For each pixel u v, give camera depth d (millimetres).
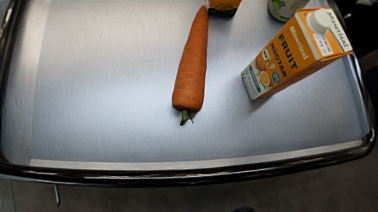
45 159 355
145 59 421
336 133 420
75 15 434
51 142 364
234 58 439
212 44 442
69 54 410
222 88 420
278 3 430
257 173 352
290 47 249
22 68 406
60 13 432
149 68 417
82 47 416
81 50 414
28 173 314
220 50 440
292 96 430
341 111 434
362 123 422
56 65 402
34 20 437
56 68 400
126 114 392
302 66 237
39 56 403
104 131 380
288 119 417
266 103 421
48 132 368
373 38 1046
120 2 450
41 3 450
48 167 333
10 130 371
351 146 407
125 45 425
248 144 398
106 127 382
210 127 400
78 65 406
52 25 423
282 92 430
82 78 400
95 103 391
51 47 410
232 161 383
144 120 392
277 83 305
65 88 392
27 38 424
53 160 356
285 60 268
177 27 445
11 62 407
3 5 1343
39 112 375
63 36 419
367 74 1343
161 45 431
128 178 333
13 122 376
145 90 406
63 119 378
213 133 397
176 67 422
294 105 426
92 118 384
